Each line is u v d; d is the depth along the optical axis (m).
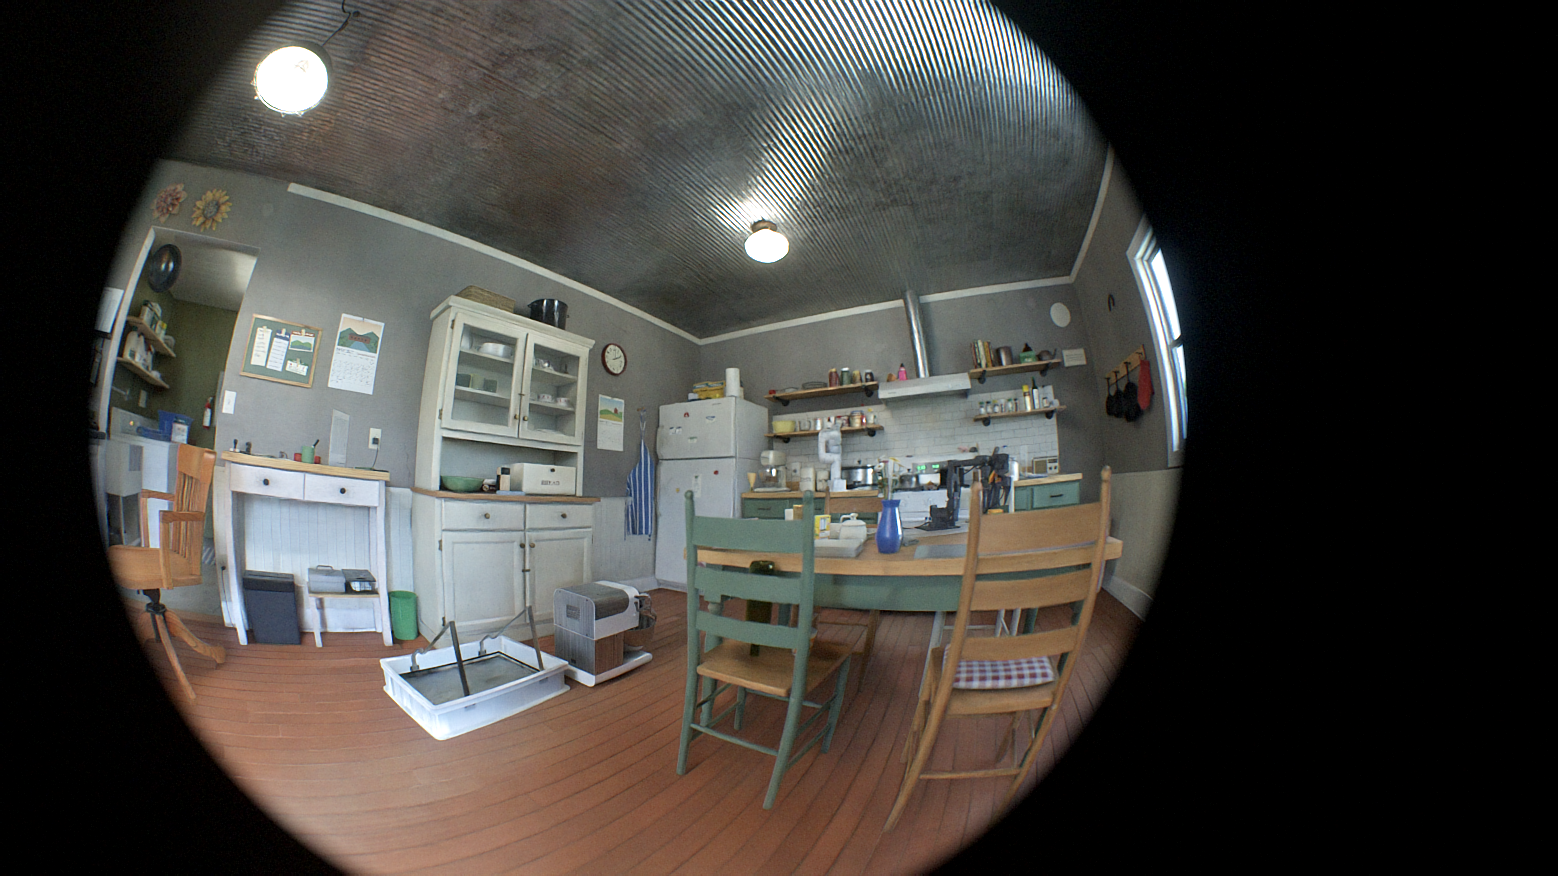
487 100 1.327
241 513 1.313
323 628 1.532
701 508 3.347
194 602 1.074
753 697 1.437
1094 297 1.449
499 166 1.807
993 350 2.408
